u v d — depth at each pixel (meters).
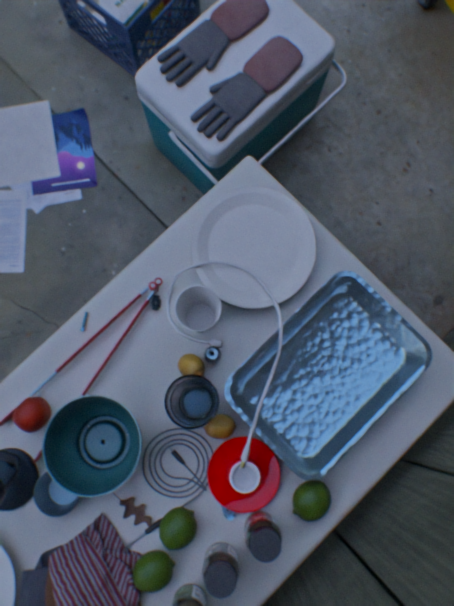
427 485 0.963
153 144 1.916
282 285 1.044
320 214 1.877
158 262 1.084
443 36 1.992
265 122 1.576
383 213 1.879
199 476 1.016
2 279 1.833
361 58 1.976
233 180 1.113
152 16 1.827
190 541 0.956
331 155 1.913
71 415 0.983
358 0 2.015
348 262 1.086
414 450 1.164
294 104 1.654
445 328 1.814
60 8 2.003
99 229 1.864
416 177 1.902
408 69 1.970
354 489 1.014
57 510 0.982
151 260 1.084
